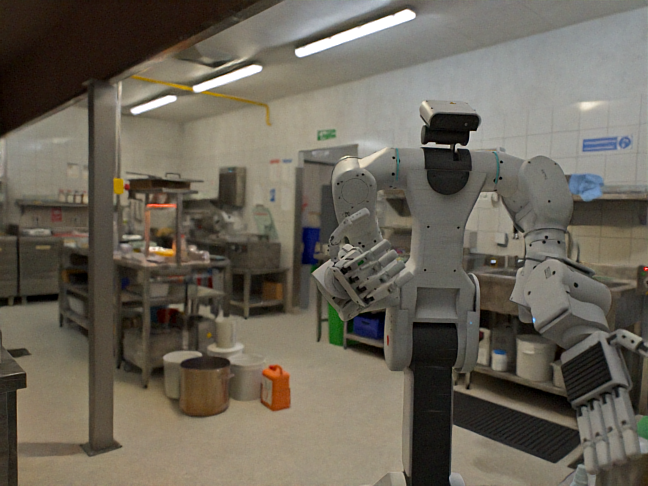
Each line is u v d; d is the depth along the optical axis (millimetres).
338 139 5555
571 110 3689
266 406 3228
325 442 2757
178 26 1976
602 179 3403
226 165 7347
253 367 3309
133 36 2320
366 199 1153
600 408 614
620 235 3465
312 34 4015
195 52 4481
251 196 6874
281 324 5659
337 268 768
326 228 7952
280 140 6352
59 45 3244
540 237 1114
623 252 3453
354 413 3173
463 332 1223
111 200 2532
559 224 1112
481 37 3969
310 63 4787
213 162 7628
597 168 3566
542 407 3372
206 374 3030
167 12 2047
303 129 6005
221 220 6284
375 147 5146
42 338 4753
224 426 2923
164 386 3557
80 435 2753
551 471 2516
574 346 681
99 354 2544
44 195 6963
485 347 3683
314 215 10969
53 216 7053
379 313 4904
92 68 2765
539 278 744
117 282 3856
